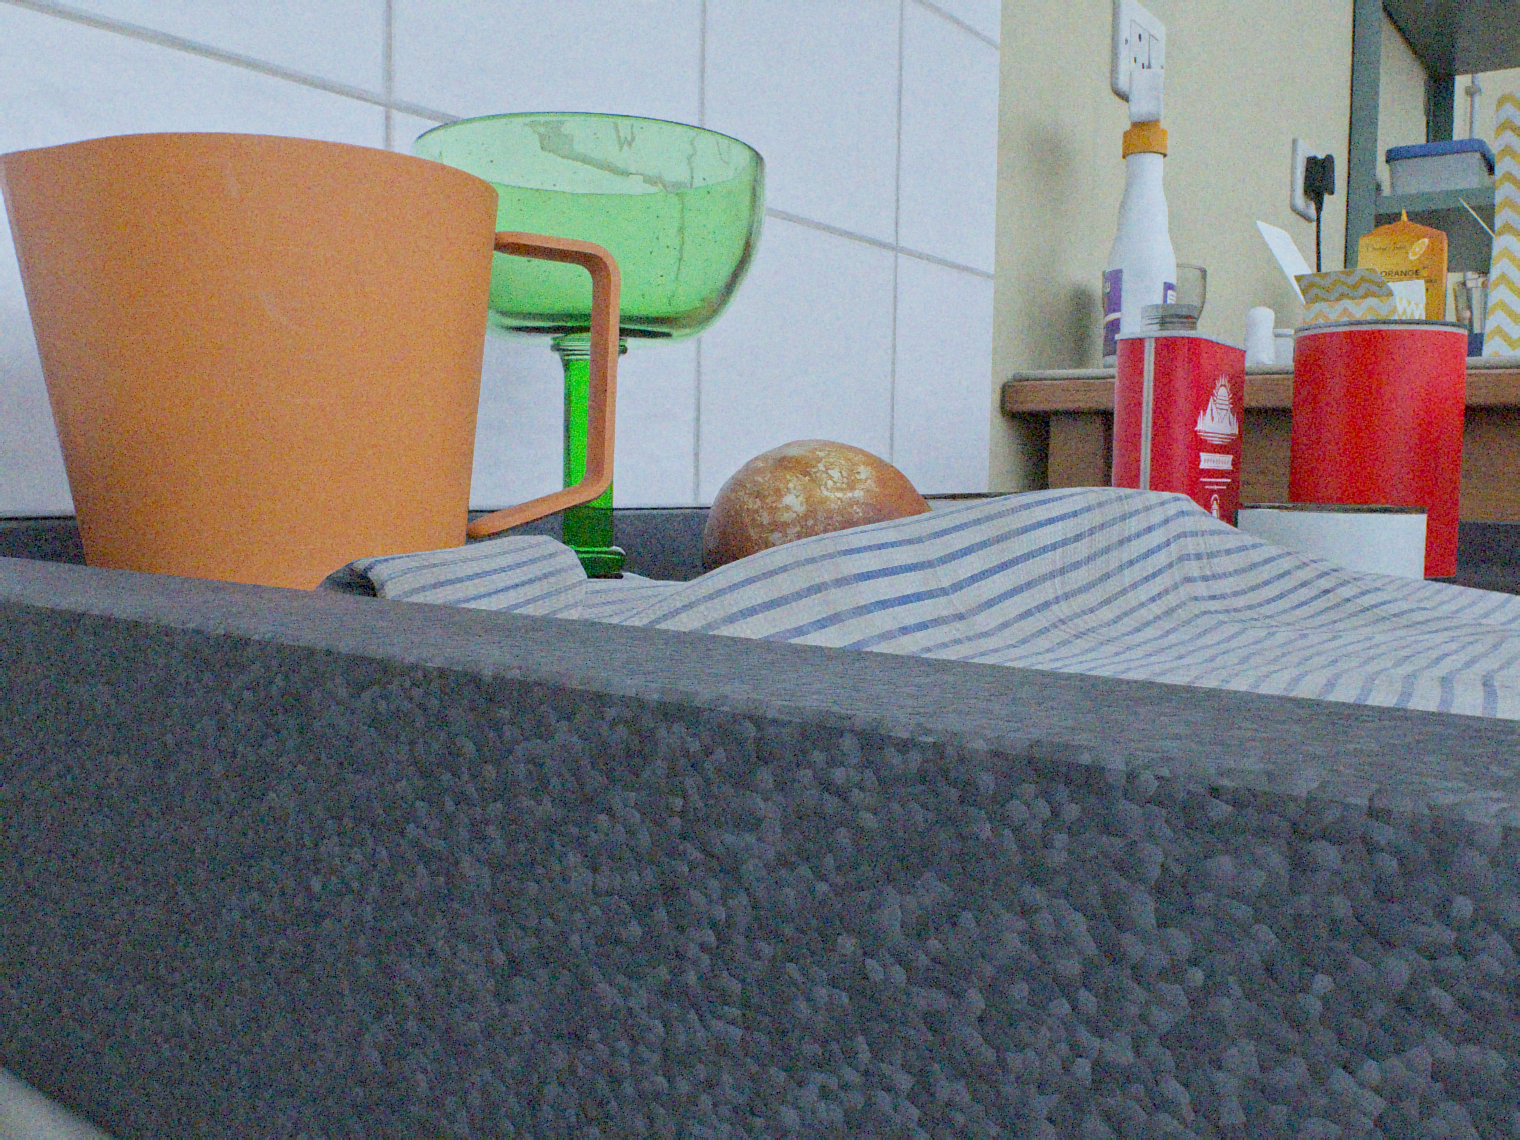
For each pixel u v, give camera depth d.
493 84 0.572
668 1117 0.115
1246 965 0.085
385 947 0.138
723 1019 0.111
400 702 0.134
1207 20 1.328
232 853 0.154
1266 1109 0.085
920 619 0.283
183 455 0.312
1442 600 0.475
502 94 0.577
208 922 0.158
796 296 0.765
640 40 0.646
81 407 0.325
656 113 0.658
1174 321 0.714
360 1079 0.141
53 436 0.430
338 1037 0.143
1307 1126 0.083
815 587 0.263
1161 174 0.980
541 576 0.255
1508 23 1.993
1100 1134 0.091
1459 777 0.084
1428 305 1.444
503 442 0.589
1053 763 0.092
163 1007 0.165
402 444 0.332
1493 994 0.076
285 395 0.313
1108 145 1.139
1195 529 0.376
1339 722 0.103
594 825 0.119
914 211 0.867
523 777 0.124
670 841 0.113
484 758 0.127
